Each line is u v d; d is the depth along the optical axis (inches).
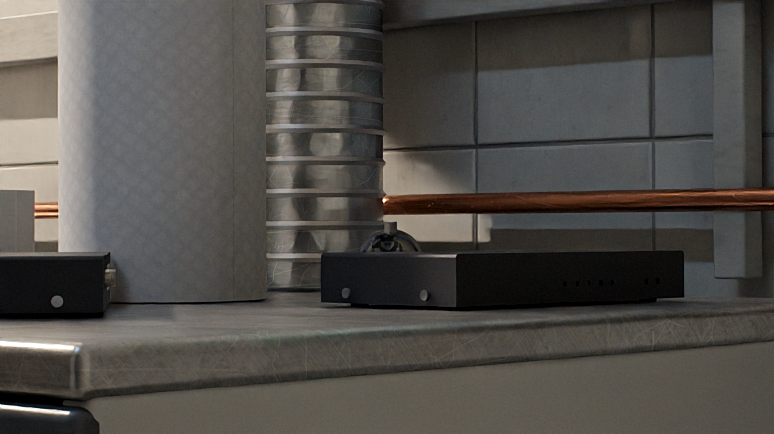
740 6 48.24
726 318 41.12
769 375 42.37
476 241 55.43
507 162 54.58
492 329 35.36
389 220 57.56
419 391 33.83
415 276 39.99
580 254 41.82
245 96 44.87
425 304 39.78
